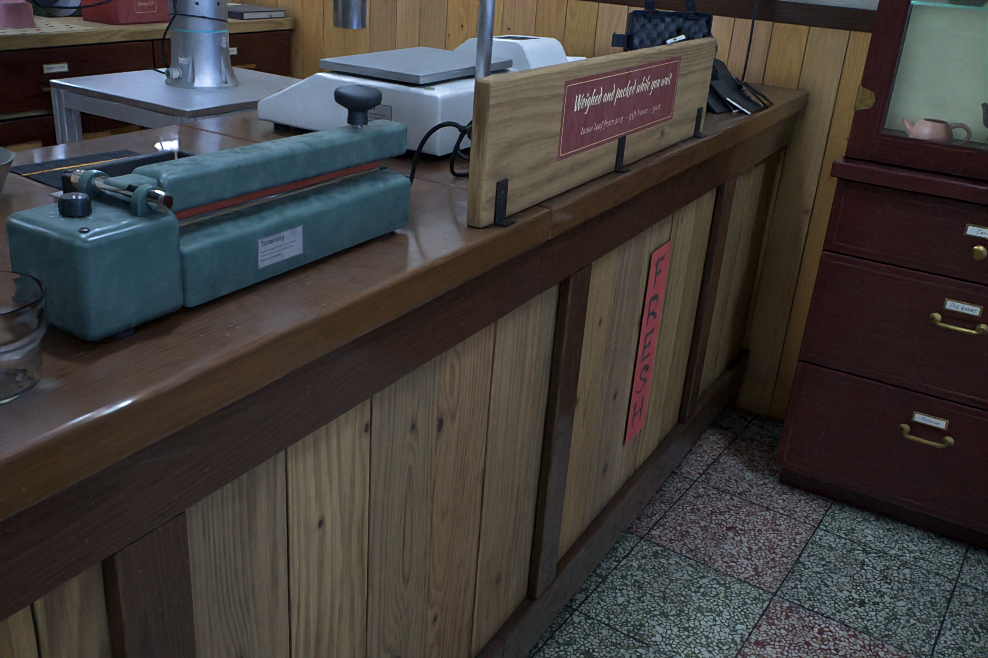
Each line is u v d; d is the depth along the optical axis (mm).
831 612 1860
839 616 1851
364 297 846
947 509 2047
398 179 995
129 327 718
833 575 1971
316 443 908
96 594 706
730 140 1775
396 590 1136
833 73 2246
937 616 1872
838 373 2076
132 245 697
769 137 2120
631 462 1905
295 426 834
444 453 1158
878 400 2049
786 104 2104
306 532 933
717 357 2340
